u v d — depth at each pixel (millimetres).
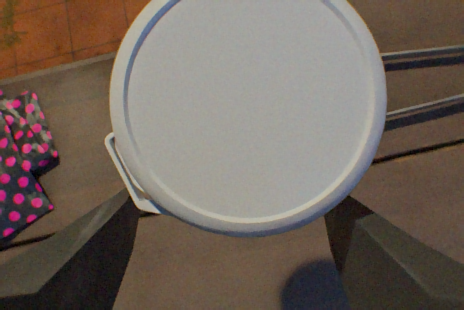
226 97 91
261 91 91
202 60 91
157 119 92
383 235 91
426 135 350
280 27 91
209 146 92
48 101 393
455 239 328
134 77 92
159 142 92
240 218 92
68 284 82
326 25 90
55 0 1321
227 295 334
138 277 345
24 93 395
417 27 374
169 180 92
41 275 76
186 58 91
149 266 346
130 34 92
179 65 92
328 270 332
